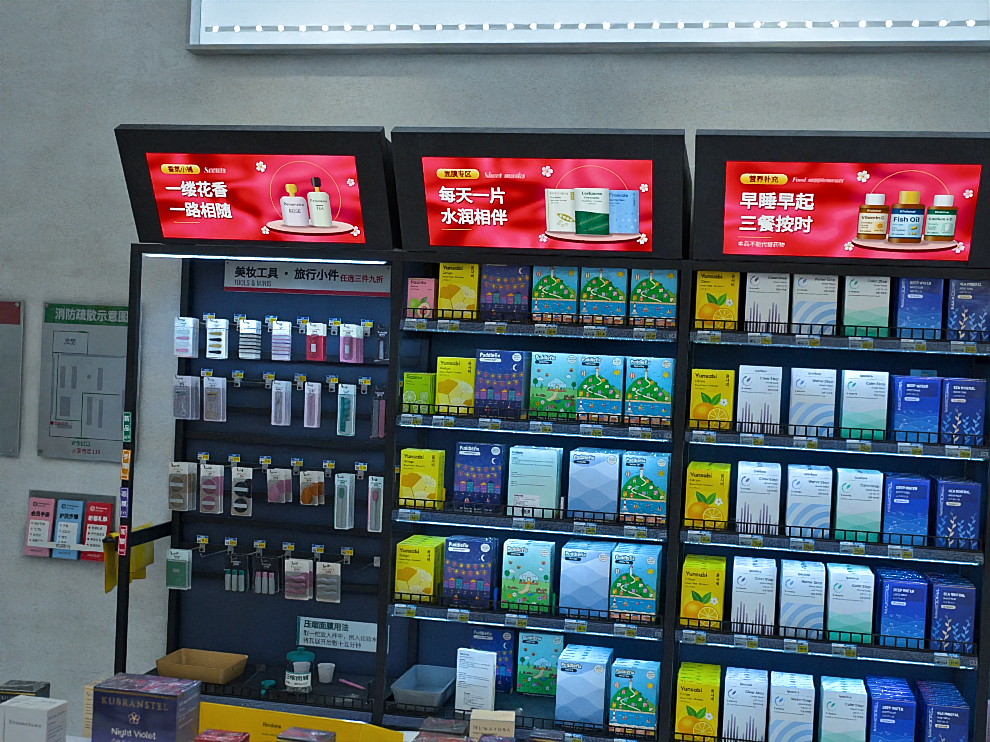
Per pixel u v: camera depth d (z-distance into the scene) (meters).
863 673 3.933
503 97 4.167
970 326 3.503
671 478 3.653
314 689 4.066
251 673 4.224
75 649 4.514
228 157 3.771
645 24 4.060
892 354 3.904
